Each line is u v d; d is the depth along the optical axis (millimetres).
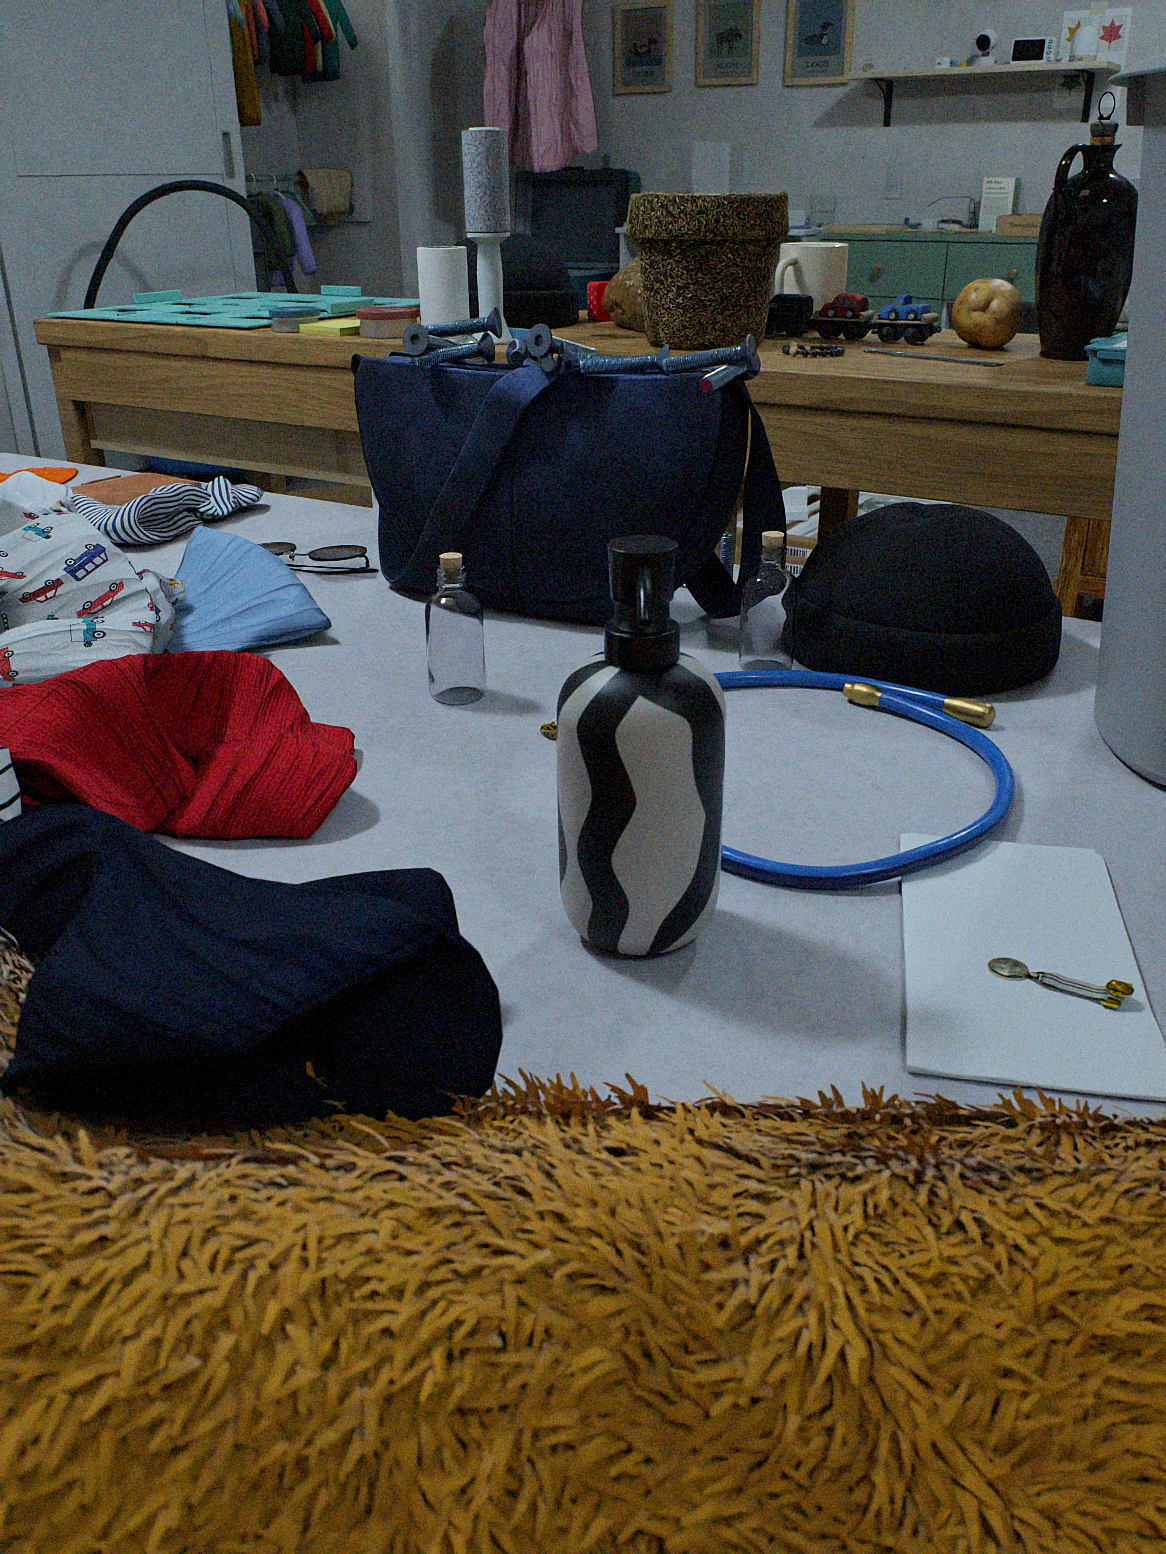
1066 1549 284
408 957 437
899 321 1374
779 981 564
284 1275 271
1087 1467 293
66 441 1862
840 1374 292
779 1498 279
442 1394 269
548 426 950
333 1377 263
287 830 684
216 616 984
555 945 593
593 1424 275
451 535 1011
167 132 4177
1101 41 3974
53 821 459
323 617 981
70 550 893
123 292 4177
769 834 691
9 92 3694
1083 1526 285
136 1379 247
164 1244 270
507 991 560
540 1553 261
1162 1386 300
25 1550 228
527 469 964
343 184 5401
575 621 1027
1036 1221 323
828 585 895
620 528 943
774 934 599
